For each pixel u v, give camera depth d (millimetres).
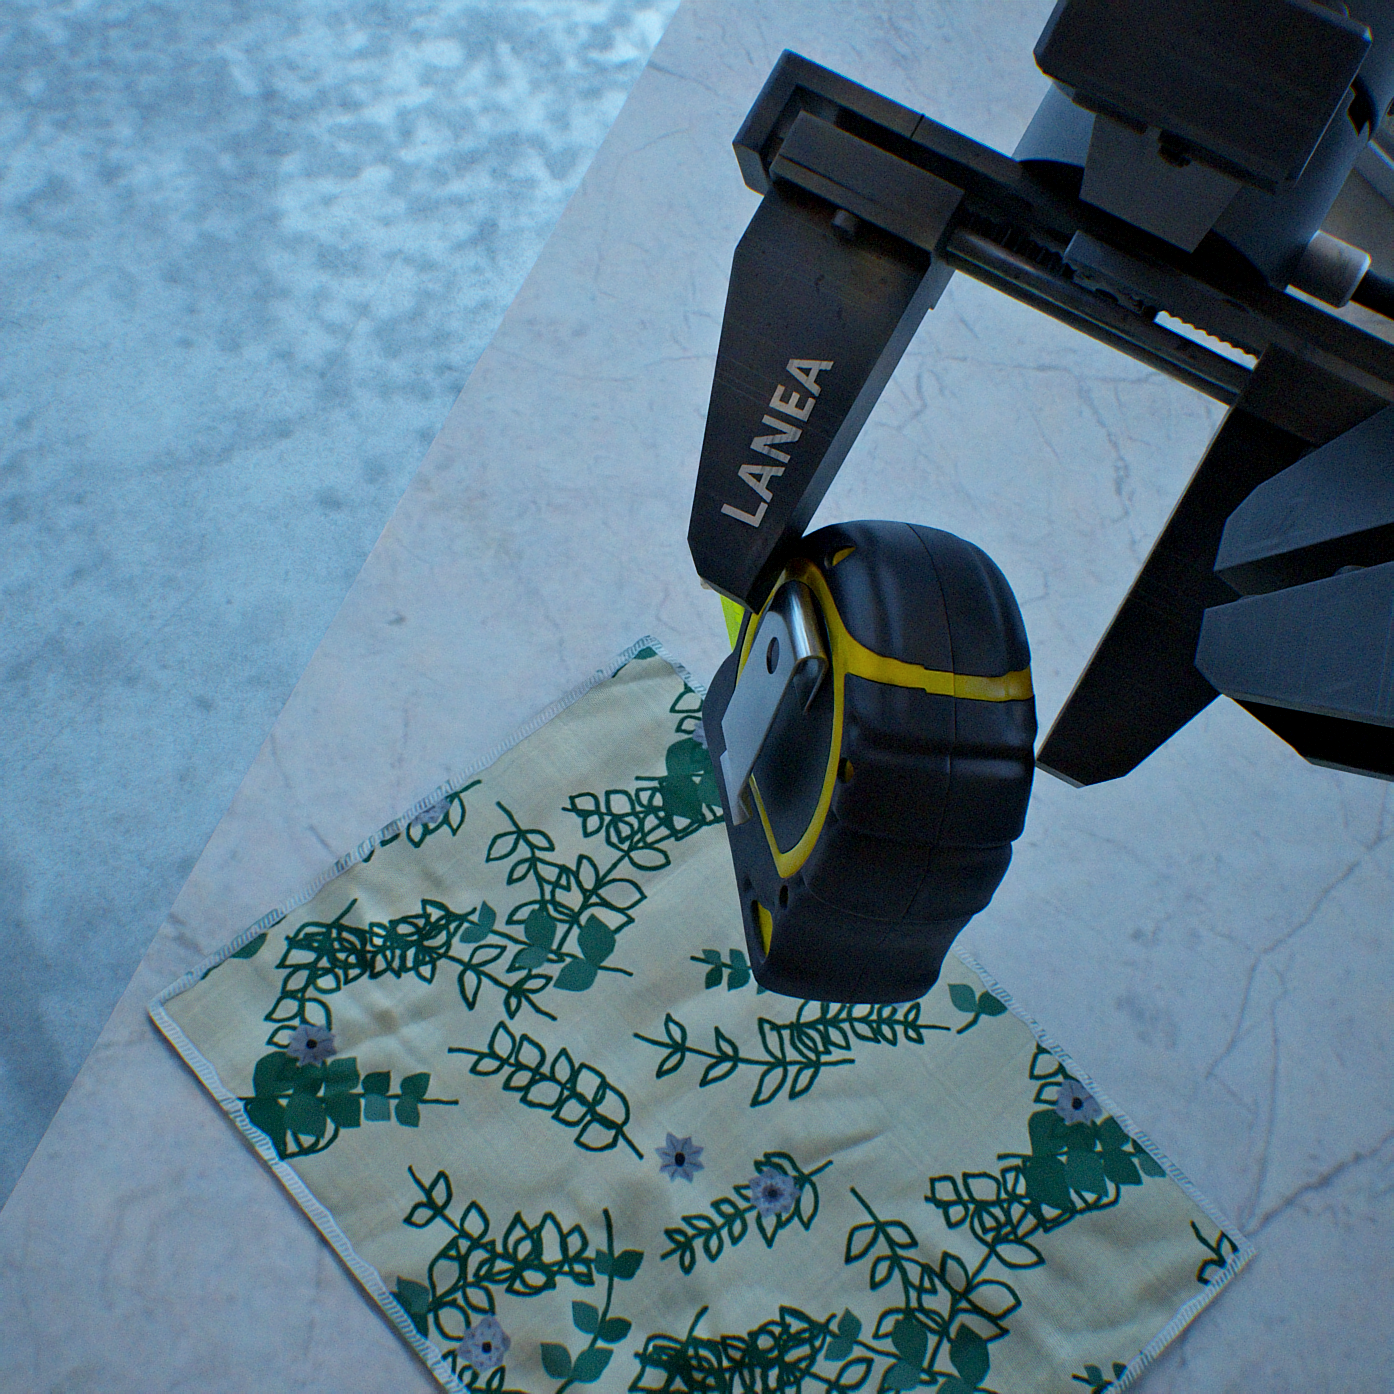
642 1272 507
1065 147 323
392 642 598
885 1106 533
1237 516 286
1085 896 569
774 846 350
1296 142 253
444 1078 530
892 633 323
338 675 591
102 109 1668
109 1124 520
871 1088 535
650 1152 523
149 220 1610
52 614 1421
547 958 549
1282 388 318
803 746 341
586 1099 529
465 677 593
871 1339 502
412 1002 540
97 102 1672
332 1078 528
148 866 1329
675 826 571
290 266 1594
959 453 645
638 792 576
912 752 319
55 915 1307
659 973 548
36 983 1283
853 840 323
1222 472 325
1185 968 559
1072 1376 500
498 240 1620
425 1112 525
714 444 339
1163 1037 548
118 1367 490
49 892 1315
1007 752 323
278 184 1637
